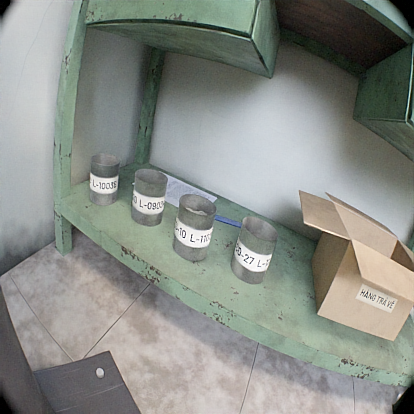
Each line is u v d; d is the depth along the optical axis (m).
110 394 0.410
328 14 0.448
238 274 0.603
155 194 0.660
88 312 0.586
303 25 0.613
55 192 0.659
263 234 0.650
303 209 0.580
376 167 0.763
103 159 0.747
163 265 0.568
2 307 0.094
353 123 0.768
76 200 0.681
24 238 0.609
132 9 0.416
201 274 0.580
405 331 0.503
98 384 0.418
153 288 0.754
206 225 0.590
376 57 0.489
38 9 0.391
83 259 0.749
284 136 0.899
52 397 0.334
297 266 0.720
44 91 0.543
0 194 0.477
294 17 0.586
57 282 0.621
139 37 0.621
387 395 0.470
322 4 0.416
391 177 0.738
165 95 1.049
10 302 0.469
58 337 0.477
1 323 0.086
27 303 0.504
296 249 0.814
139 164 1.094
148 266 0.561
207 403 0.474
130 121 1.035
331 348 0.447
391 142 0.585
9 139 0.467
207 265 0.616
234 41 0.414
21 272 0.575
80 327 0.535
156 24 0.424
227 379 0.543
